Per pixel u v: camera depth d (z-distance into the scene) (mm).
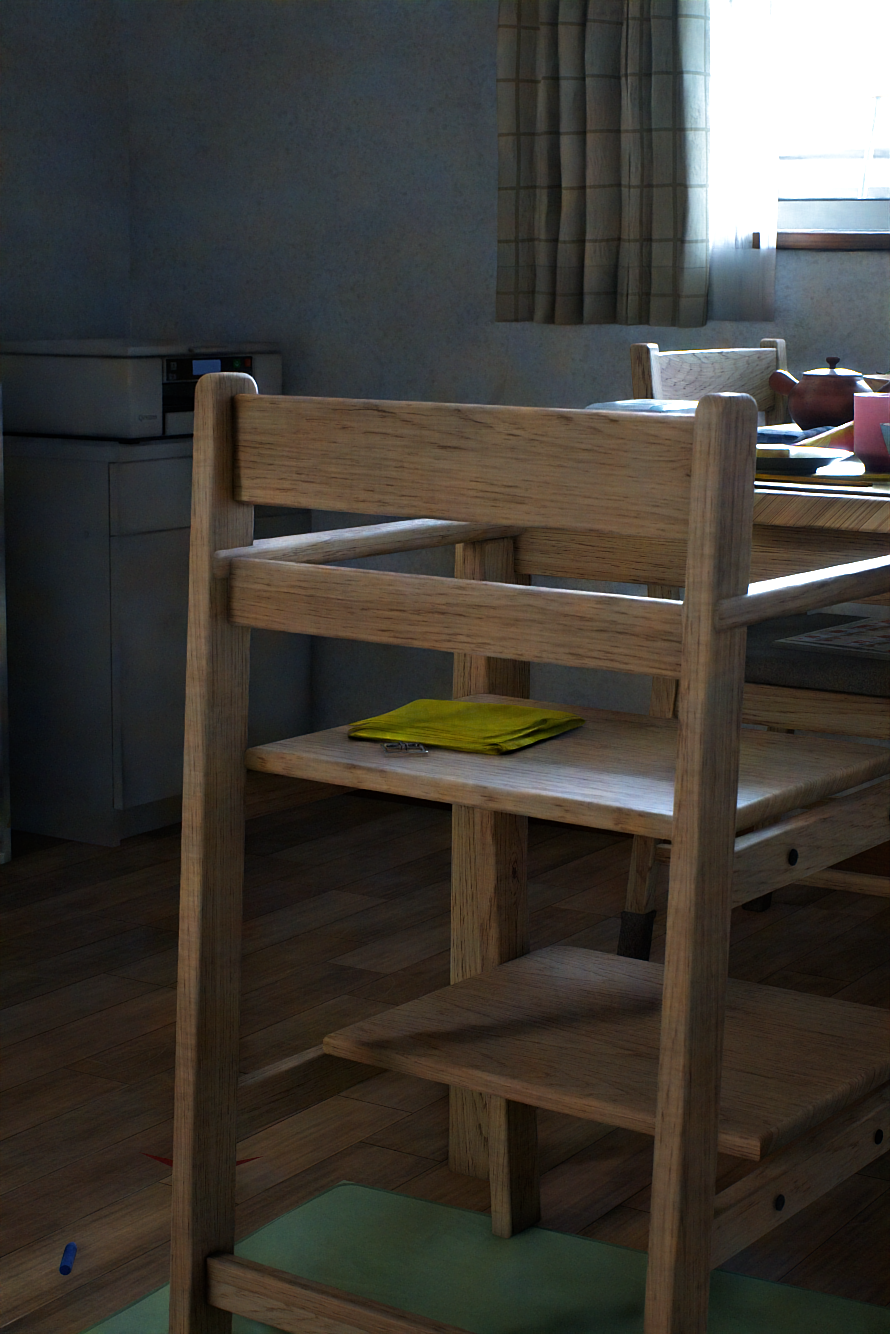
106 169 4199
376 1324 1756
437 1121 2554
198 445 1772
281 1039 2825
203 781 1796
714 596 1528
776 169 3503
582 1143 2493
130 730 3741
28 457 3751
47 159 4067
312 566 1744
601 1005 2035
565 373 3821
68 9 4073
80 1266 2165
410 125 3917
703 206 3529
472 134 3855
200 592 1782
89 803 3779
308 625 1749
